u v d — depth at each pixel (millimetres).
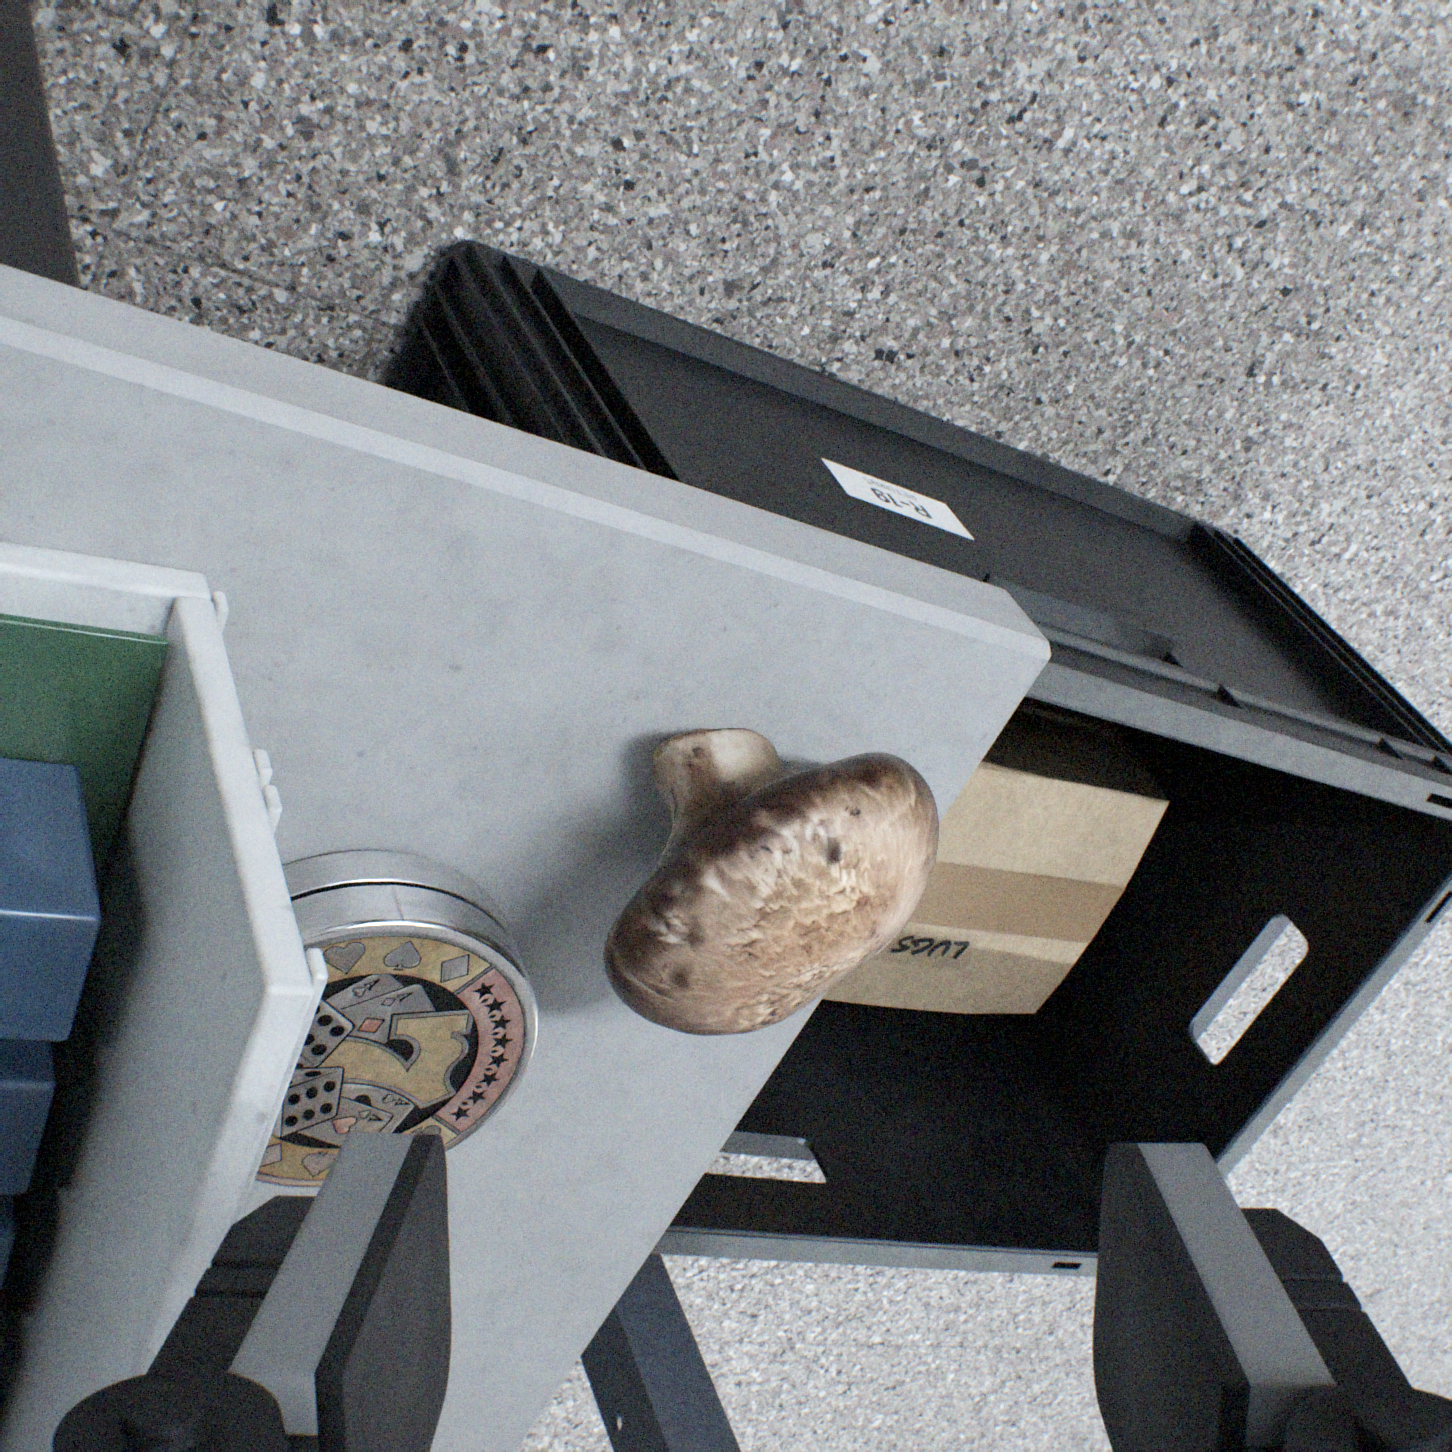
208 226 915
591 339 965
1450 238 1199
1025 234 1085
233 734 189
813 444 1005
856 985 1173
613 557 233
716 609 243
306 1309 113
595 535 230
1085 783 1137
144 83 863
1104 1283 142
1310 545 1325
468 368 934
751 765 246
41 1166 237
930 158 1034
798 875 230
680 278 1025
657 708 250
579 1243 314
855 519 933
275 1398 106
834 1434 1851
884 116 1008
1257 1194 1859
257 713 228
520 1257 311
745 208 1013
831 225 1038
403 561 222
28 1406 230
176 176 895
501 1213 302
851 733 265
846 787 234
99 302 205
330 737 234
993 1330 1836
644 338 1012
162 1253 181
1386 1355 116
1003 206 1069
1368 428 1276
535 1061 283
